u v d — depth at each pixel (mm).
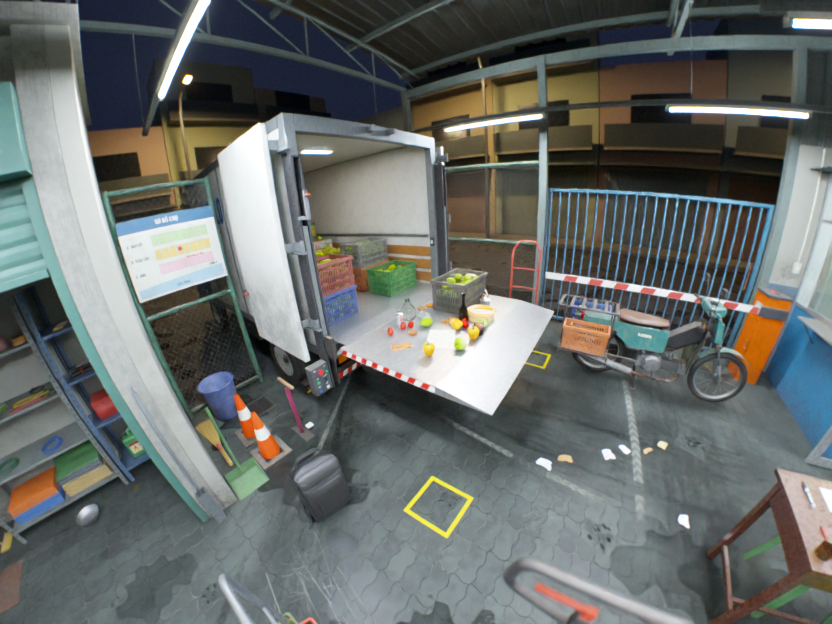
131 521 1434
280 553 1381
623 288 2741
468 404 1526
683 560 1003
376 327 2444
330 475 1559
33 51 510
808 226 1544
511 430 2213
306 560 1351
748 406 1831
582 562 1176
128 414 1136
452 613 1061
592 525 1359
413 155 2960
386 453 2122
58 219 782
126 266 1858
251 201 1783
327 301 2579
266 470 1980
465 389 1621
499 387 1640
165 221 1992
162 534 1393
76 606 837
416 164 2983
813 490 572
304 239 1771
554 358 3120
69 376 1458
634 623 825
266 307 2222
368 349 2105
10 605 674
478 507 1621
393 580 1244
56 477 1326
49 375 1264
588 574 1109
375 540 1472
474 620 1016
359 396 2818
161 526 1446
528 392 2632
